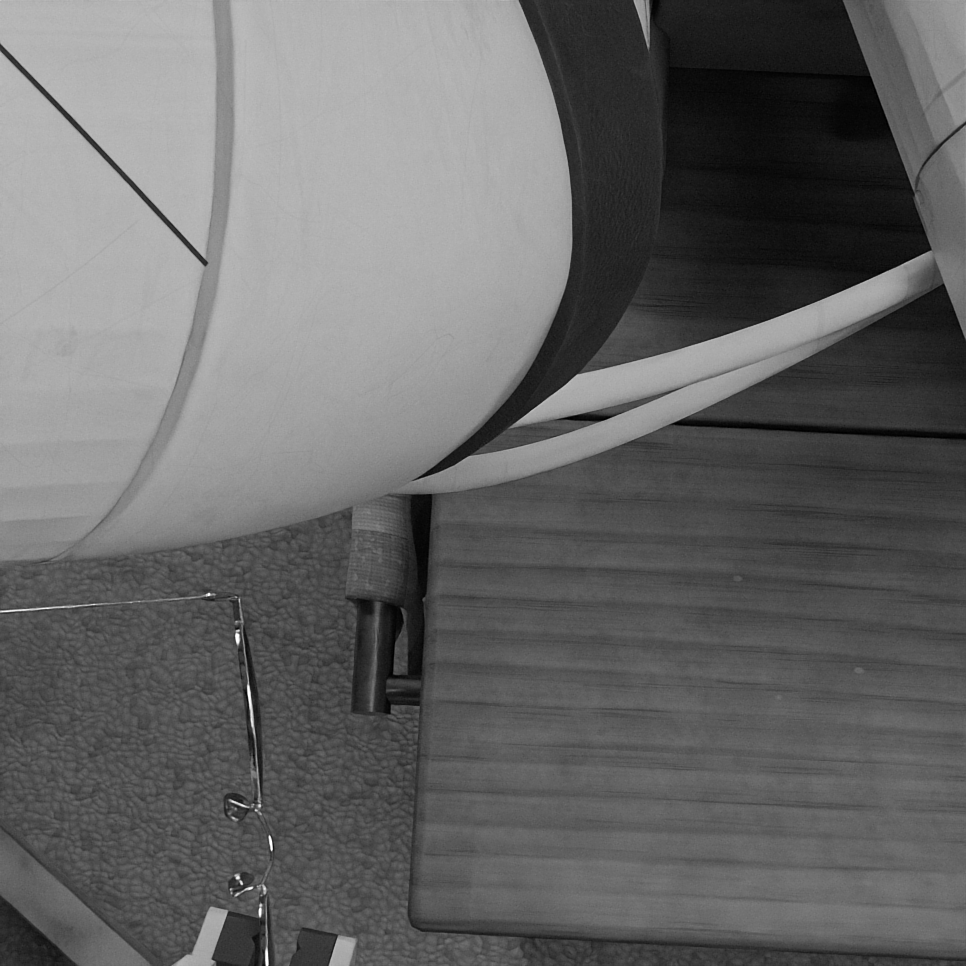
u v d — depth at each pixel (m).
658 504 0.653
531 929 0.625
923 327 0.665
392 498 0.786
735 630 0.644
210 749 1.514
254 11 0.201
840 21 0.640
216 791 1.507
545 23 0.227
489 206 0.225
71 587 1.542
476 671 0.642
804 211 0.674
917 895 0.625
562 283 0.242
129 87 0.192
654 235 0.253
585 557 0.649
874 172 0.677
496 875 0.628
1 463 0.205
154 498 0.223
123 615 1.537
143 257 0.198
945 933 0.622
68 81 0.188
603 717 0.638
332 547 1.547
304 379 0.219
